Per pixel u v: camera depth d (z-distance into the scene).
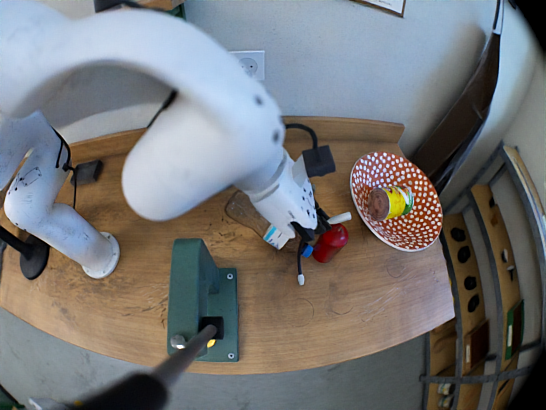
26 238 0.535
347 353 0.354
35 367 0.871
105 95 0.522
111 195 0.603
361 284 0.432
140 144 0.157
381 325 0.374
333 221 0.363
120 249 0.511
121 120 0.607
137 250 0.509
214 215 0.550
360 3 0.311
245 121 0.113
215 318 0.259
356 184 0.473
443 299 0.368
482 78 0.274
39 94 0.084
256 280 0.460
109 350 0.373
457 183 0.889
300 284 0.439
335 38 0.408
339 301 0.419
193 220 0.545
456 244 0.862
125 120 0.609
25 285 0.443
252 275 0.467
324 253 0.425
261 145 0.127
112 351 0.372
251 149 0.126
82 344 0.373
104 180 0.638
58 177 0.307
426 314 0.361
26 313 0.394
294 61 0.476
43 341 1.028
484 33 0.192
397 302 0.395
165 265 0.487
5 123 0.177
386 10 0.302
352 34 0.389
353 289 0.429
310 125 0.623
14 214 0.228
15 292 0.425
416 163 0.672
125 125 0.625
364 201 0.489
